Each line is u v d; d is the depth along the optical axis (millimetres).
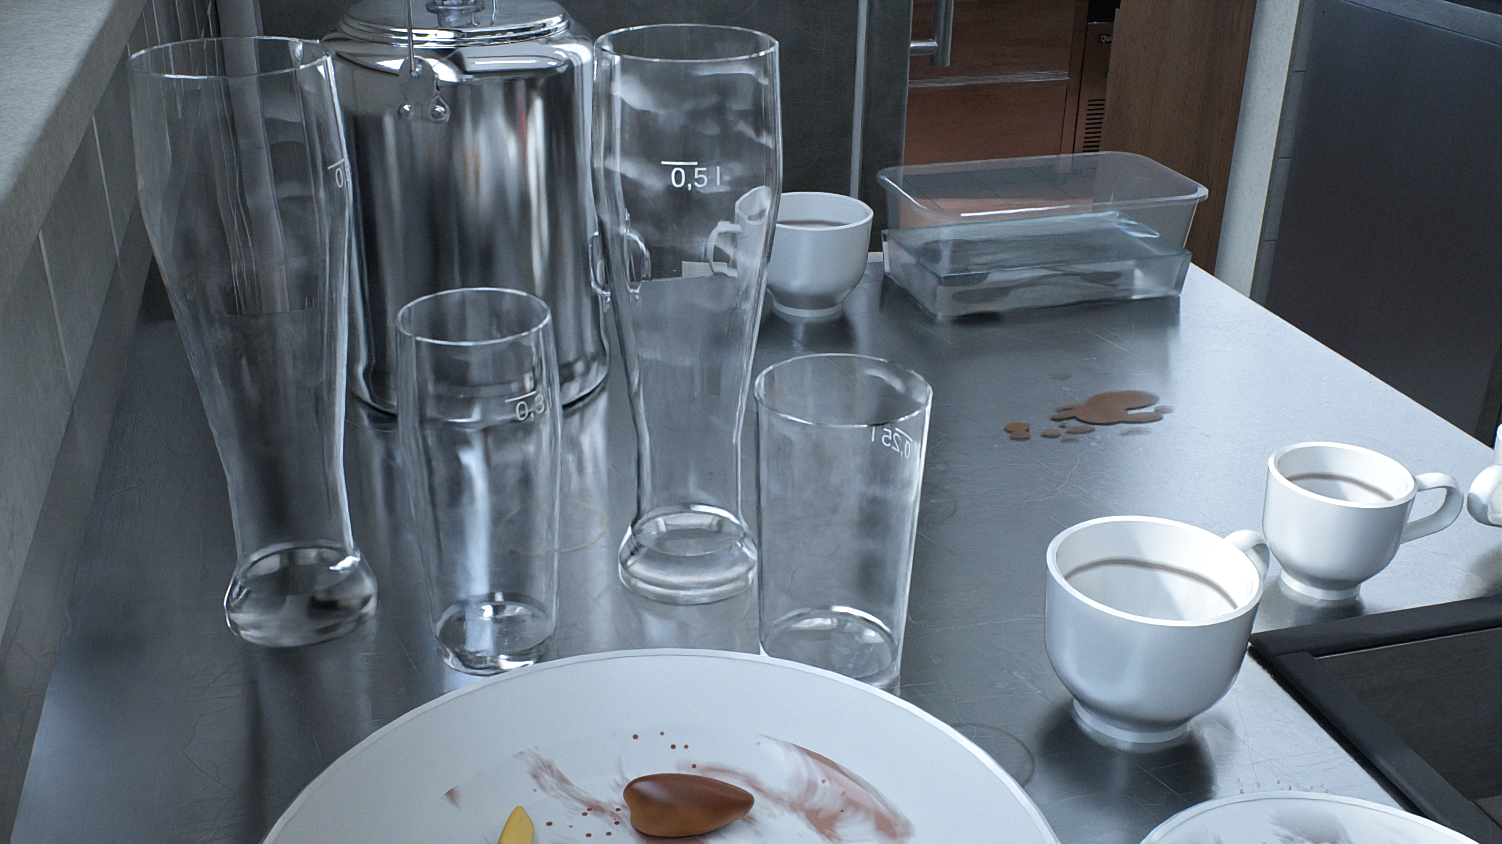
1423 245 2313
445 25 769
